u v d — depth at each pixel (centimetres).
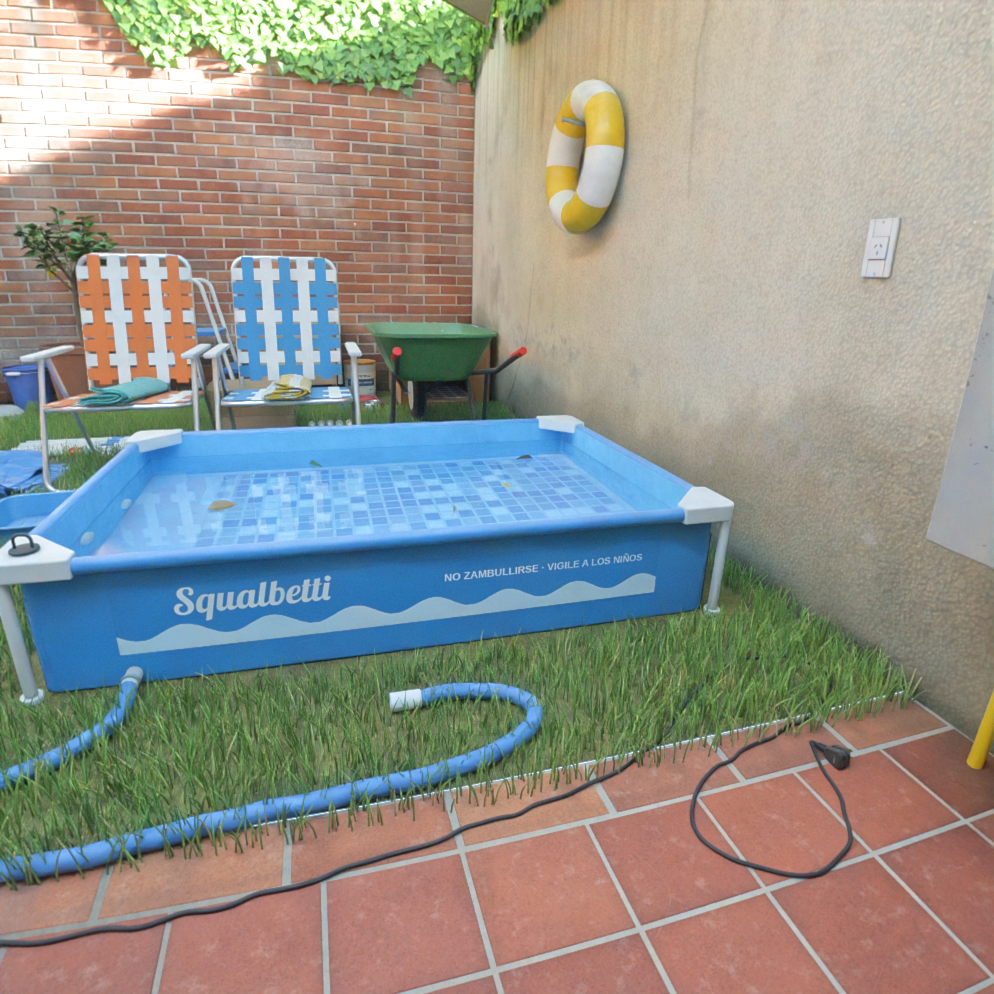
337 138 401.9
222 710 115.6
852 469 136.1
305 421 346.5
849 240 131.9
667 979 71.1
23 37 336.7
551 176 257.8
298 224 412.8
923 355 117.1
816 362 144.1
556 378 307.6
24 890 78.1
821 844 89.7
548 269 307.8
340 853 86.9
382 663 125.7
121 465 171.9
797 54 140.7
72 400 233.7
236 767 96.6
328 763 103.7
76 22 342.1
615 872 85.1
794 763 106.0
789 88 144.3
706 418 188.6
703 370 188.3
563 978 71.0
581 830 92.0
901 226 119.2
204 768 96.4
